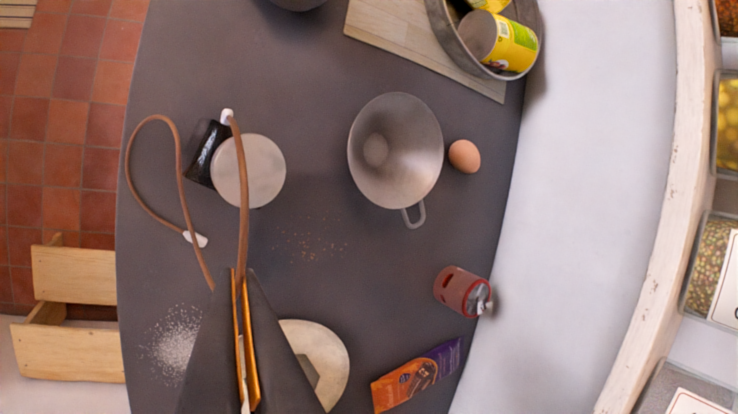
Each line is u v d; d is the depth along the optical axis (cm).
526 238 52.6
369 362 48.0
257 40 30.6
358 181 34.5
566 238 46.1
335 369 43.7
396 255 45.9
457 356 55.8
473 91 46.6
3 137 70.7
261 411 10.2
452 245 51.1
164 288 31.4
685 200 15.6
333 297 42.3
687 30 14.3
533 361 48.7
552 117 48.7
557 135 47.9
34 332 59.3
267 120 33.3
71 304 93.8
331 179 38.6
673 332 25.9
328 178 38.3
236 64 30.2
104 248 97.7
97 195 93.2
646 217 35.4
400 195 38.1
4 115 69.2
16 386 55.3
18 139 74.1
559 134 47.6
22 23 64.0
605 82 40.2
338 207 39.8
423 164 39.2
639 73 35.4
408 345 51.4
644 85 34.9
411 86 41.1
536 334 49.0
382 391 48.3
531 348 49.4
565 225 46.4
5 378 55.4
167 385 33.3
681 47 14.9
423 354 53.0
